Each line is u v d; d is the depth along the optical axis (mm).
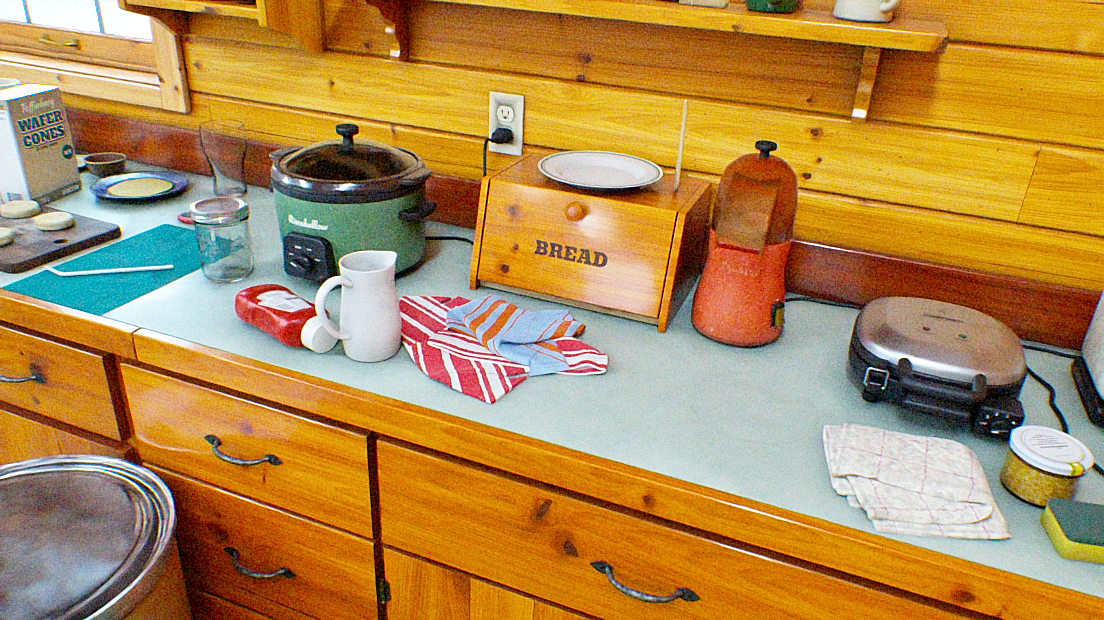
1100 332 1106
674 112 1384
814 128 1309
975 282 1294
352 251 1288
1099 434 1064
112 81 1806
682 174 1423
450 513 1088
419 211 1307
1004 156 1224
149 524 1165
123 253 1409
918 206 1300
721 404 1078
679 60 1345
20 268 1314
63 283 1291
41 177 1579
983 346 1047
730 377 1144
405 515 1123
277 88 1670
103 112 1880
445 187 1592
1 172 1545
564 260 1287
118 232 1470
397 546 1156
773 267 1175
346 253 1288
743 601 961
